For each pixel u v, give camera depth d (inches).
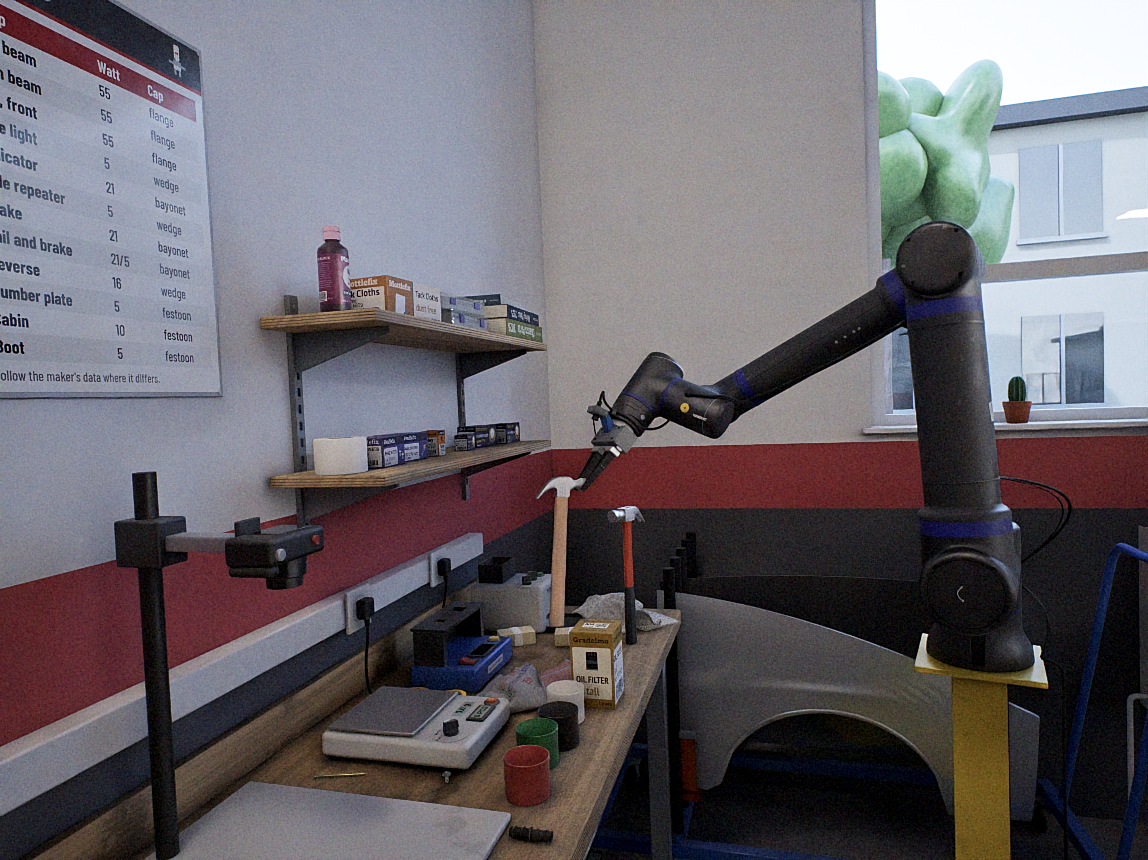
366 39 66.98
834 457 106.41
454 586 81.58
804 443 107.42
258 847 39.19
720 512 111.21
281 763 49.57
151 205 42.93
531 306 110.16
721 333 109.76
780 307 107.31
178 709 41.86
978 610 52.54
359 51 65.78
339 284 51.79
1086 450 97.88
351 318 49.35
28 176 35.90
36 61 36.47
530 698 56.60
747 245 108.10
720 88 107.95
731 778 112.90
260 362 51.97
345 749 48.97
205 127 47.25
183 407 45.13
